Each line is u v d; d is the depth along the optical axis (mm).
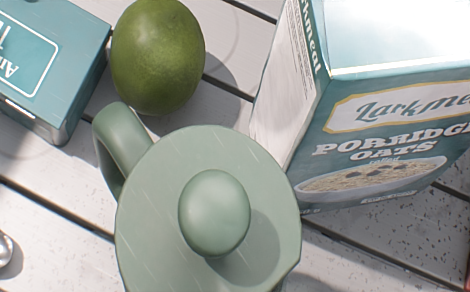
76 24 459
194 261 278
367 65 288
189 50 437
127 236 278
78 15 462
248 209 261
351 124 328
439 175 451
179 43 431
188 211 255
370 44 293
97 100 482
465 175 498
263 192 295
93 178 458
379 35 296
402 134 356
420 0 307
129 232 279
